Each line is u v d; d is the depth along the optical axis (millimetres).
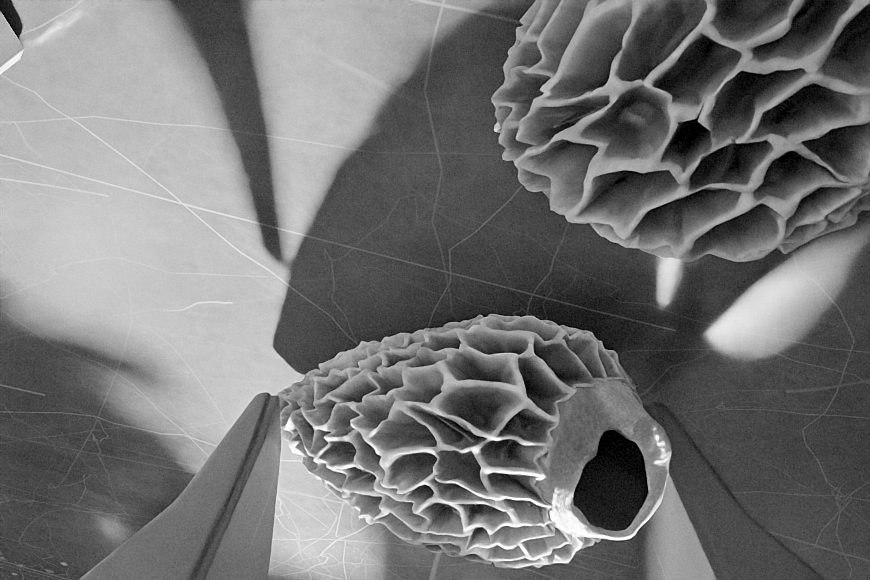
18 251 161
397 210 139
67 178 147
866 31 79
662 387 155
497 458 122
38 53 131
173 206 147
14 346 181
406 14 116
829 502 168
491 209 135
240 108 131
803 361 145
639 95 83
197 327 167
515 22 114
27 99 137
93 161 143
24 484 220
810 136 78
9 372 188
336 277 151
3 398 195
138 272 159
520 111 92
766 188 84
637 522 130
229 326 165
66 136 141
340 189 138
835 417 152
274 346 166
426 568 212
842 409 151
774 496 170
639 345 149
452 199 135
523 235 138
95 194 148
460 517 129
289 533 212
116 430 196
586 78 86
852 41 80
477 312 151
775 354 145
